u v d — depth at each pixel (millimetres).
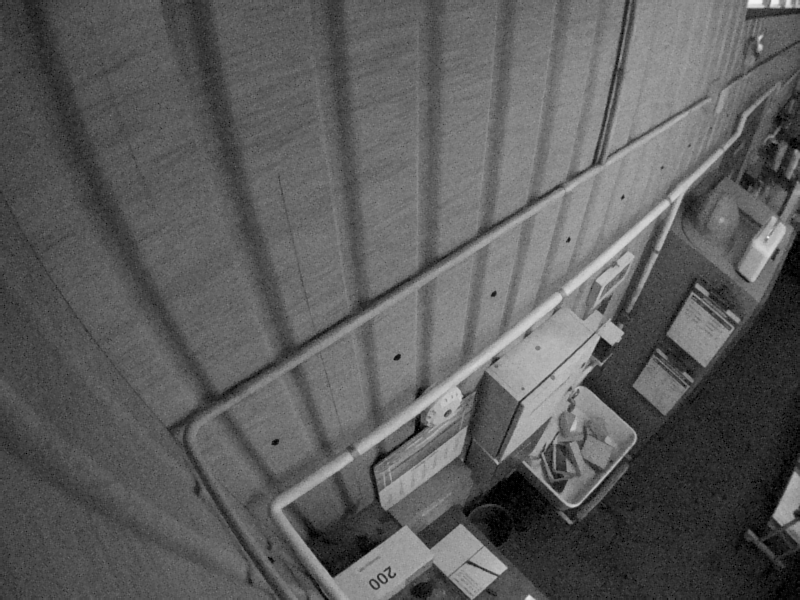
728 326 1391
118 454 266
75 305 357
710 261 1369
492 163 653
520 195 739
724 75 1150
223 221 426
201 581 249
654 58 765
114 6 236
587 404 2187
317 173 458
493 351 940
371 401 867
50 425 178
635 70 742
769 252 1187
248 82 349
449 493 1472
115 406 345
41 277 292
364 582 868
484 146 602
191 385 537
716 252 1381
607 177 935
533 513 2579
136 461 300
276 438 712
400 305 707
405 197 567
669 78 865
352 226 553
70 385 245
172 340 476
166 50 285
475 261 799
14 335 185
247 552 436
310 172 451
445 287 761
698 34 842
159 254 393
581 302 1352
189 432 522
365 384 814
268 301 540
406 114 483
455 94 509
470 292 857
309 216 486
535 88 592
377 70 423
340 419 806
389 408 909
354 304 654
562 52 582
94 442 232
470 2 431
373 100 444
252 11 309
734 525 2323
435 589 979
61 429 190
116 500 226
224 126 368
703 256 1385
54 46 224
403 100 468
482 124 572
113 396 347
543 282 1057
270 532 877
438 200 614
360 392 791
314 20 359
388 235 590
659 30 715
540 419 1325
